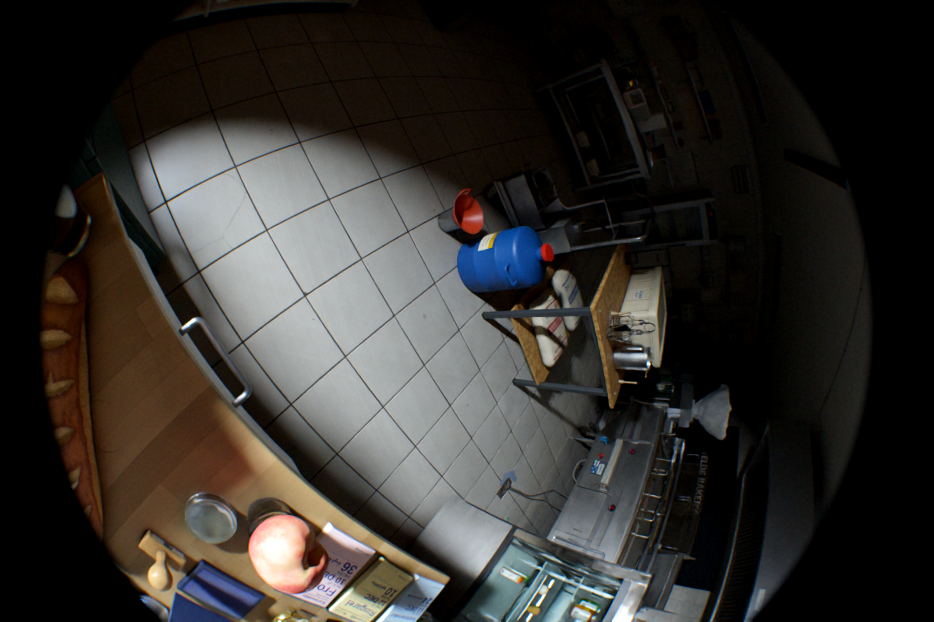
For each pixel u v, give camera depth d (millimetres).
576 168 3053
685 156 3268
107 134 181
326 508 335
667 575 1513
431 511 1421
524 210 1647
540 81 2615
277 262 930
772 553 748
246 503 258
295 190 960
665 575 1532
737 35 1100
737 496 2559
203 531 198
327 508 336
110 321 160
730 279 3614
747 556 1183
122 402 165
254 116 789
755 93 1450
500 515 1881
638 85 3018
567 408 2623
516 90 2179
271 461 291
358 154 1146
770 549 784
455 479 1556
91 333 140
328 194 1062
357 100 1112
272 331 920
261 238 881
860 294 655
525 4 2756
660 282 1498
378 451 1217
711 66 2033
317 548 231
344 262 1127
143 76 380
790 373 2081
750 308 3731
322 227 1053
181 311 680
